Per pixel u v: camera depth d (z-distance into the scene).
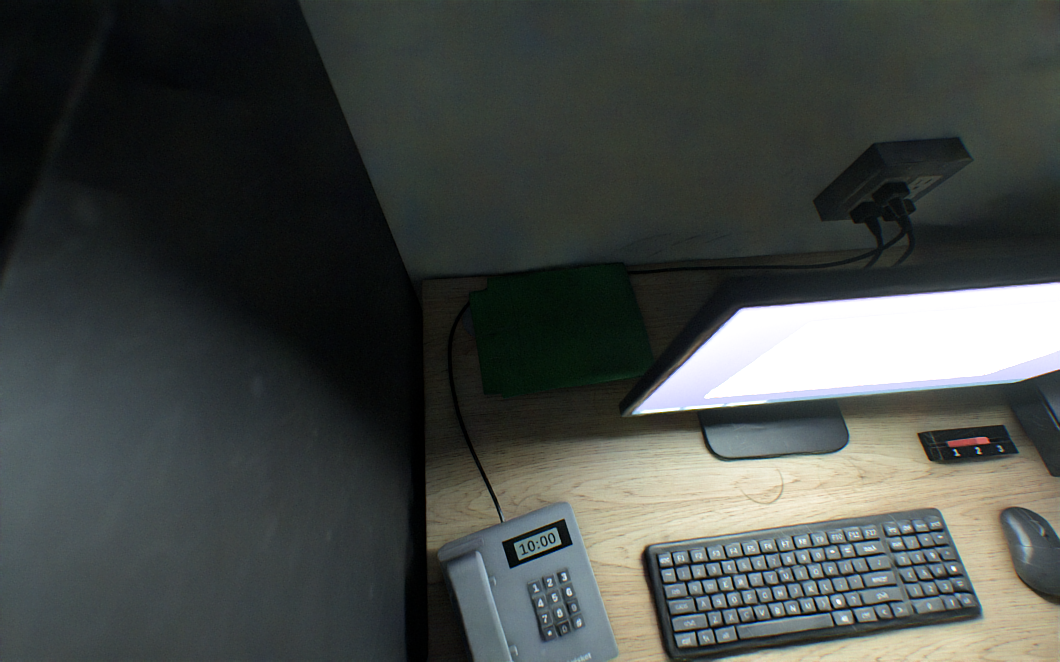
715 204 0.637
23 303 0.117
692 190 0.602
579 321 0.718
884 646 0.557
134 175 0.159
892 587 0.565
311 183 0.332
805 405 0.665
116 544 0.140
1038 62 0.451
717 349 0.356
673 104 0.462
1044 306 0.327
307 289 0.309
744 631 0.547
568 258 0.748
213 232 0.204
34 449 0.117
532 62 0.404
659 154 0.530
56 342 0.125
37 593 0.115
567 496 0.629
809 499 0.627
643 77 0.428
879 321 0.328
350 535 0.359
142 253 0.160
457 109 0.445
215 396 0.196
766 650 0.556
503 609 0.532
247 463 0.217
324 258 0.348
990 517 0.617
